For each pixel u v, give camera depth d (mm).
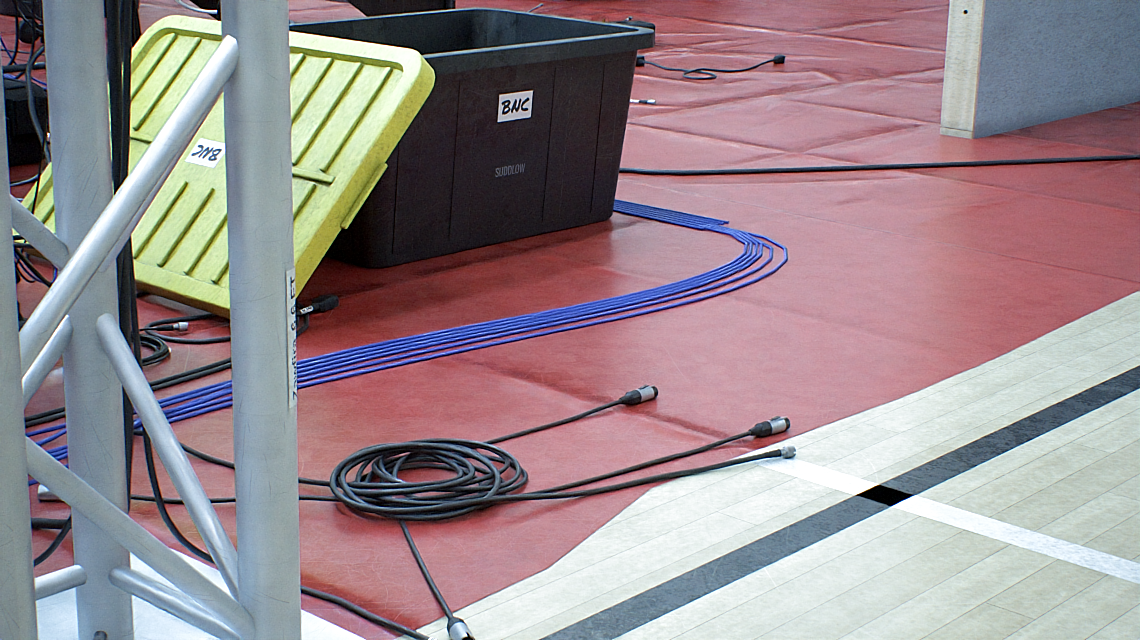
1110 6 4800
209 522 1522
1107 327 2843
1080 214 3624
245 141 1364
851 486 2158
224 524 2006
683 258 3209
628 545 1975
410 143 3048
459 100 3101
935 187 3849
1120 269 3198
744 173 3944
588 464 2209
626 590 1863
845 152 4212
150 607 1778
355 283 3000
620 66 3372
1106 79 4867
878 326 2818
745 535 2009
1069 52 4683
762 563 1935
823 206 3645
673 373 2566
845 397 2479
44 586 1606
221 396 2426
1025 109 4572
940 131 4469
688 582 1884
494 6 6965
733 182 3856
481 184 3201
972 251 3304
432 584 1852
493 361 2603
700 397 2466
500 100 3172
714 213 3563
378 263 3086
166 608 1583
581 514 2055
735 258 3197
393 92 2798
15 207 1509
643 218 3508
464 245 3215
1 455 1249
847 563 1941
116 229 1298
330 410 2382
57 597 1795
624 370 2575
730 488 2145
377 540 1972
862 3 7344
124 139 1622
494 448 2206
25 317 2768
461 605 1818
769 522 2046
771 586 1880
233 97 1359
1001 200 3736
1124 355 2699
